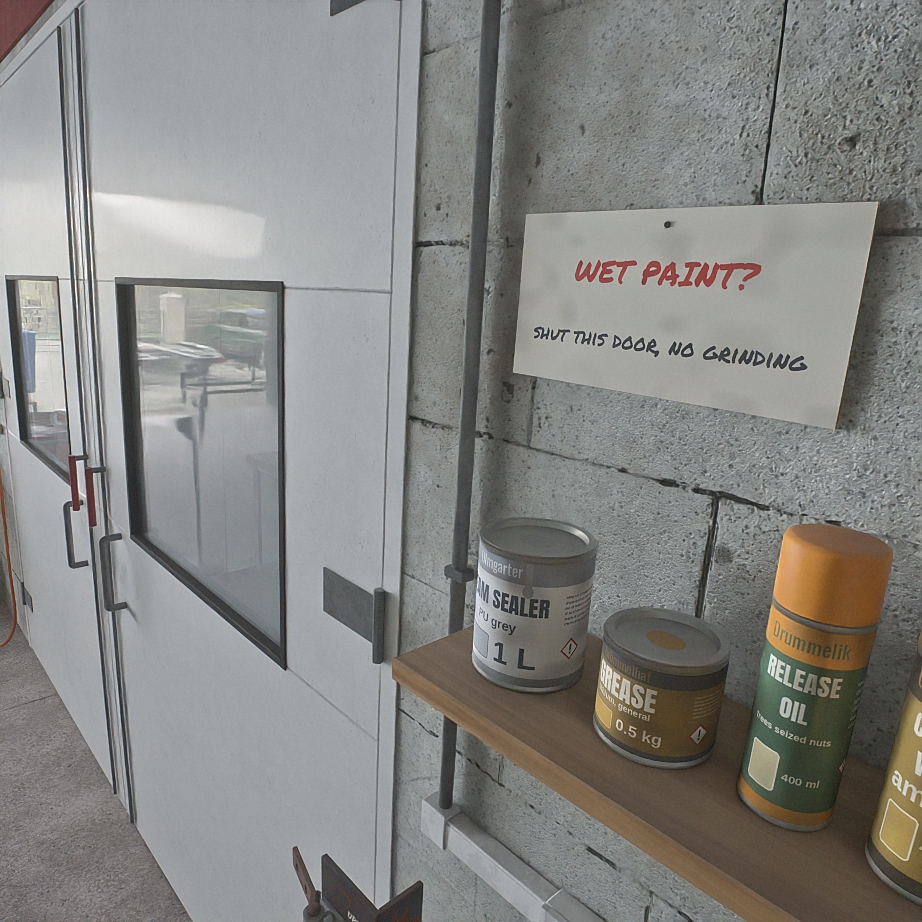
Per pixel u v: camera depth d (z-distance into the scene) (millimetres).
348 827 1162
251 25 1073
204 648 1555
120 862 2126
